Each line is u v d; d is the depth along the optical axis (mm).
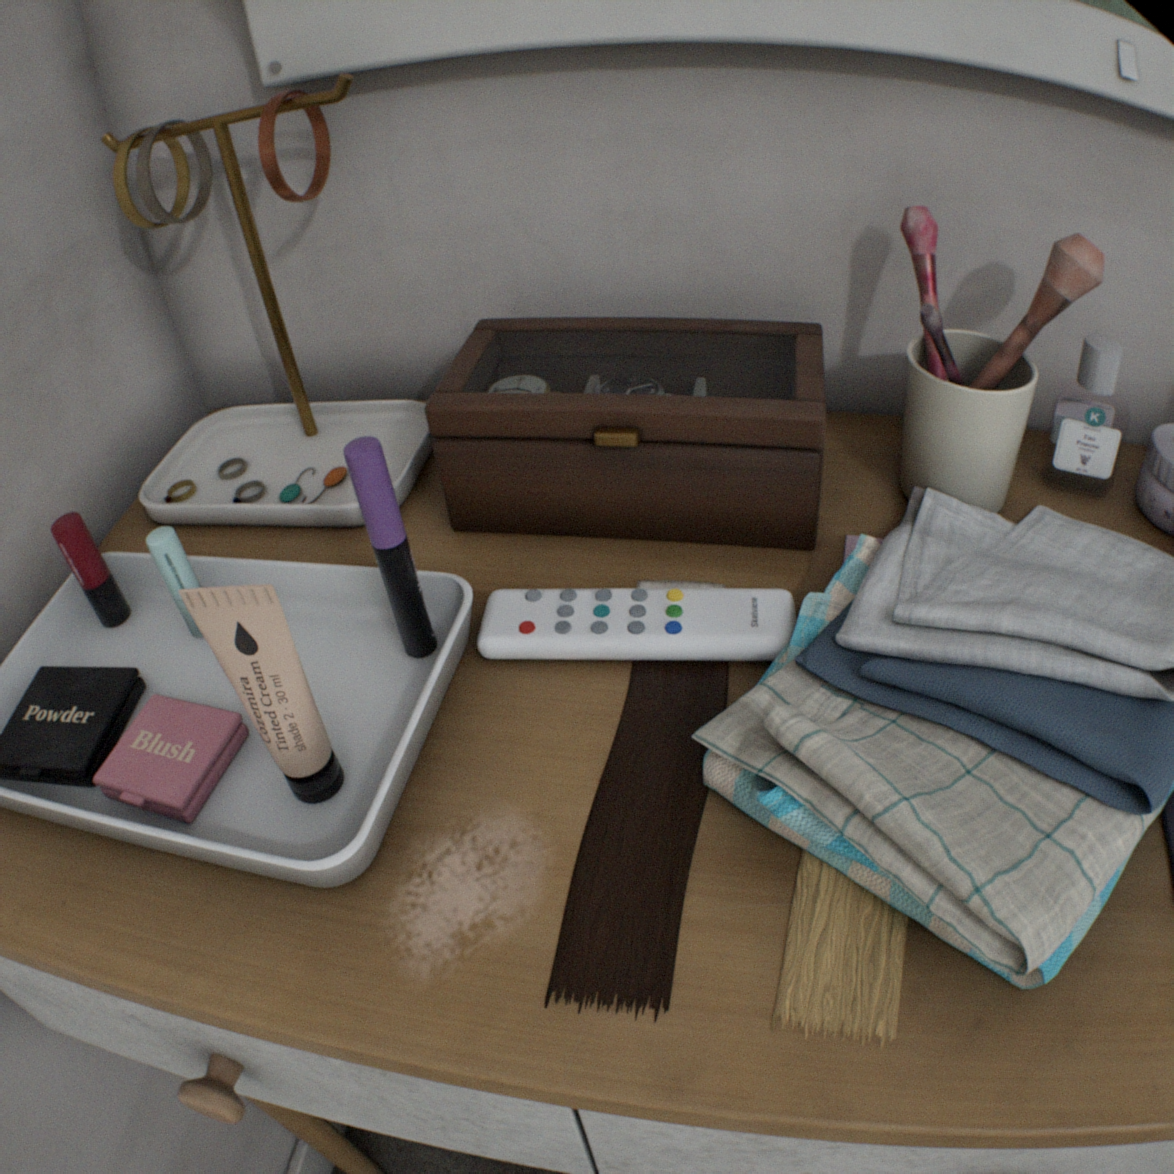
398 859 373
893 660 361
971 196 436
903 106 409
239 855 348
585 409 439
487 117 472
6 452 484
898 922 323
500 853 369
